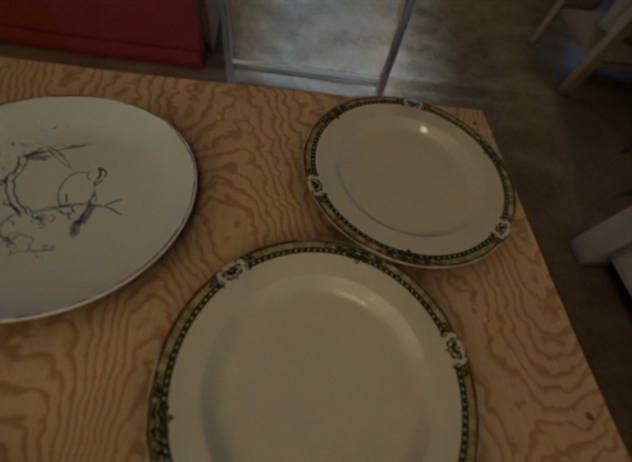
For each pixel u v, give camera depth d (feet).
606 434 1.005
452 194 1.367
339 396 0.926
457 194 1.371
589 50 6.905
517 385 1.037
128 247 1.041
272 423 0.870
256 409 0.881
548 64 8.021
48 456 0.795
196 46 5.809
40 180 1.127
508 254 1.286
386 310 1.049
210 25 6.010
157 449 0.768
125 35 5.619
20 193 1.093
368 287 1.060
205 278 1.064
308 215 1.241
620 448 0.992
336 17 7.711
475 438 0.875
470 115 1.690
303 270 1.055
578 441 0.983
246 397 0.892
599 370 4.297
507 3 9.380
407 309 1.039
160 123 1.259
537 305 1.191
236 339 0.960
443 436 0.874
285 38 6.989
